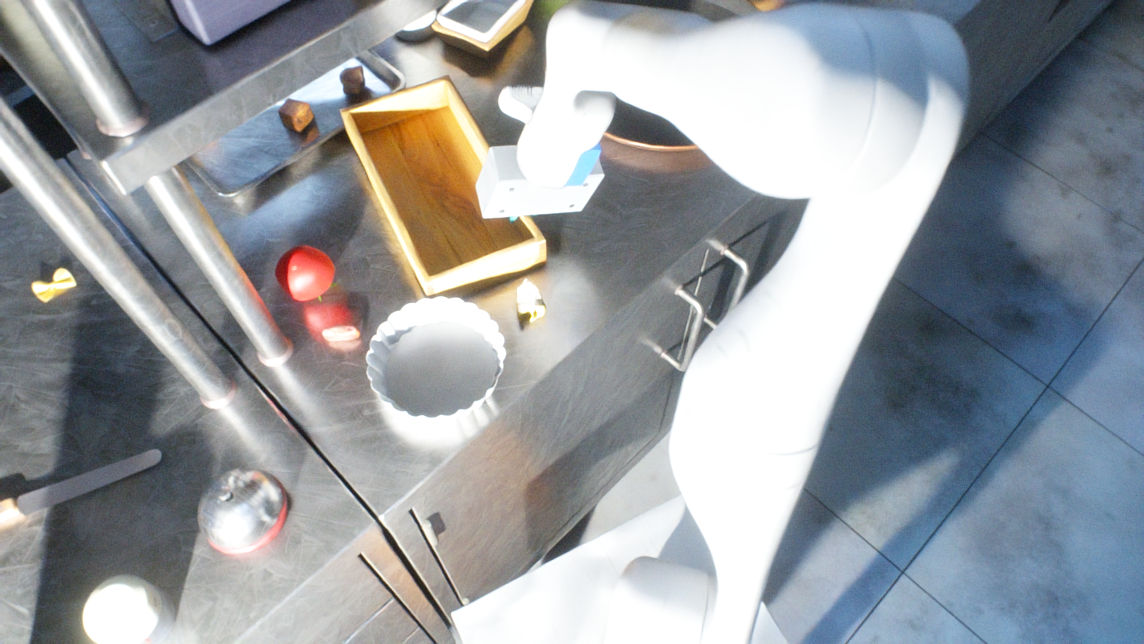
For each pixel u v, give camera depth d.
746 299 0.482
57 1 0.483
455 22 1.105
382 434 0.841
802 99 0.345
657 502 1.671
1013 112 2.249
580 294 0.930
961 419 1.763
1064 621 1.539
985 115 1.933
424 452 0.830
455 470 0.872
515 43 1.156
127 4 0.650
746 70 0.374
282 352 0.880
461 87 1.110
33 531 0.790
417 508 0.861
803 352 0.441
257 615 0.748
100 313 0.922
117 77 0.547
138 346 0.899
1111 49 2.388
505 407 0.855
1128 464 1.704
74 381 0.877
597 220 0.987
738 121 0.382
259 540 0.771
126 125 0.573
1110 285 1.943
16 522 0.795
